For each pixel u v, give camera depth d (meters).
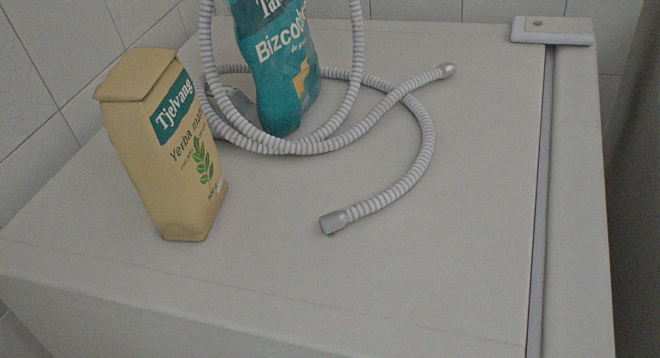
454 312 0.427
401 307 0.436
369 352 0.410
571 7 0.786
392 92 0.620
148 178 0.458
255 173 0.585
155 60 0.444
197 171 0.488
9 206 0.627
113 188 0.597
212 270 0.491
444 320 0.422
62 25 0.667
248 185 0.572
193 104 0.481
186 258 0.506
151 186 0.466
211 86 0.577
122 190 0.593
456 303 0.432
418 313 0.430
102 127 0.693
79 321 0.548
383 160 0.574
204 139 0.505
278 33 0.554
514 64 0.678
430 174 0.548
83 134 0.722
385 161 0.572
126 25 0.775
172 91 0.451
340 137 0.591
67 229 0.557
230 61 0.779
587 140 0.562
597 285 0.433
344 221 0.498
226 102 0.577
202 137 0.499
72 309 0.531
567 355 0.393
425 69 0.696
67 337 0.594
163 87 0.442
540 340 0.417
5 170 0.616
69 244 0.540
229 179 0.583
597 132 0.571
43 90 0.652
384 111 0.612
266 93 0.575
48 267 0.520
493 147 0.566
